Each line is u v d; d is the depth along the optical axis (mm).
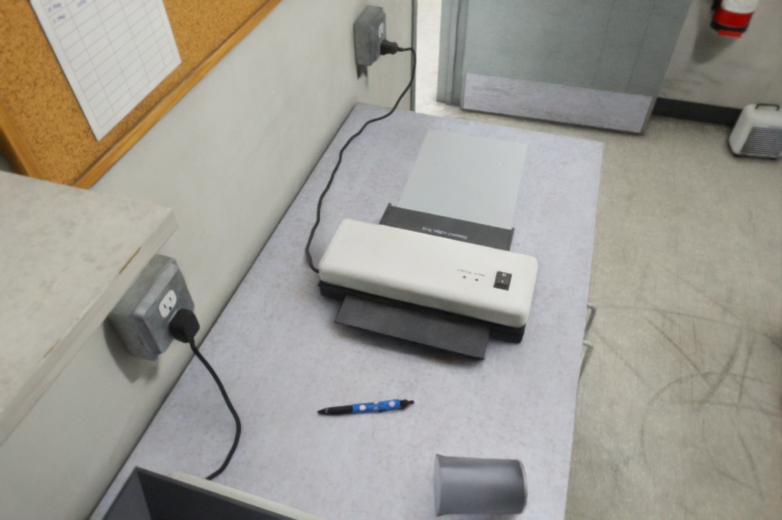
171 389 901
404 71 1838
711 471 1706
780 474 1697
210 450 823
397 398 876
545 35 2629
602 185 2601
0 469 609
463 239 1064
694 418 1822
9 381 304
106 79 618
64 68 563
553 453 814
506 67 2787
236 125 921
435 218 1104
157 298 730
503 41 2700
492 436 832
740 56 2665
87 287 348
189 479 622
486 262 950
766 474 1698
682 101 2887
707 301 2141
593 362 1966
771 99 2757
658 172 2660
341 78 1320
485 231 1078
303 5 1058
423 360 922
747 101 2797
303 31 1081
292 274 1050
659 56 2560
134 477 554
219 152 889
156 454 819
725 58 2691
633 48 2566
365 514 760
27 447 639
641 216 2459
